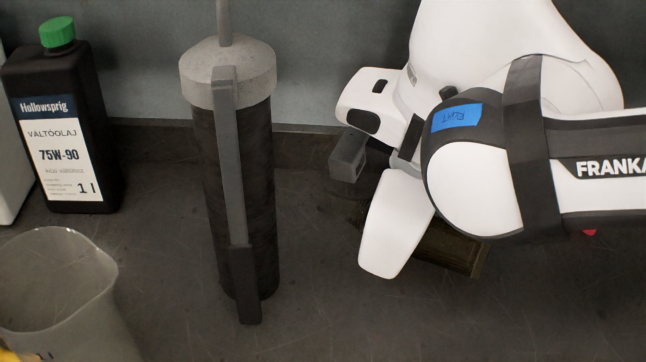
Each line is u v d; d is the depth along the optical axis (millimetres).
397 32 573
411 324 518
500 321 518
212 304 533
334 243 599
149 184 667
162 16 577
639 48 546
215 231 475
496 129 277
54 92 501
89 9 572
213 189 435
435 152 307
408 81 420
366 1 551
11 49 611
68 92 502
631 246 591
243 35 387
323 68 611
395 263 462
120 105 664
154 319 516
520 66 321
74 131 534
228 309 529
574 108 301
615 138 231
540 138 258
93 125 541
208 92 363
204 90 363
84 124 530
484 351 492
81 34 595
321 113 653
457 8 343
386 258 463
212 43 378
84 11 574
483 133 281
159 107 663
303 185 670
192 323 515
